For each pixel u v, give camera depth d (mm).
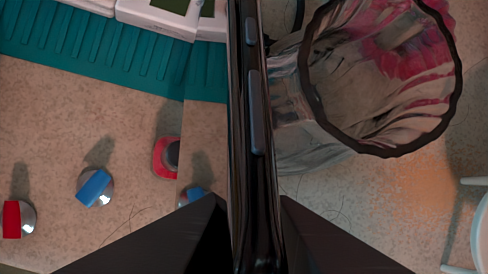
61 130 402
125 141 409
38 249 393
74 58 404
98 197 382
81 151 403
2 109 396
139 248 75
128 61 409
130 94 411
